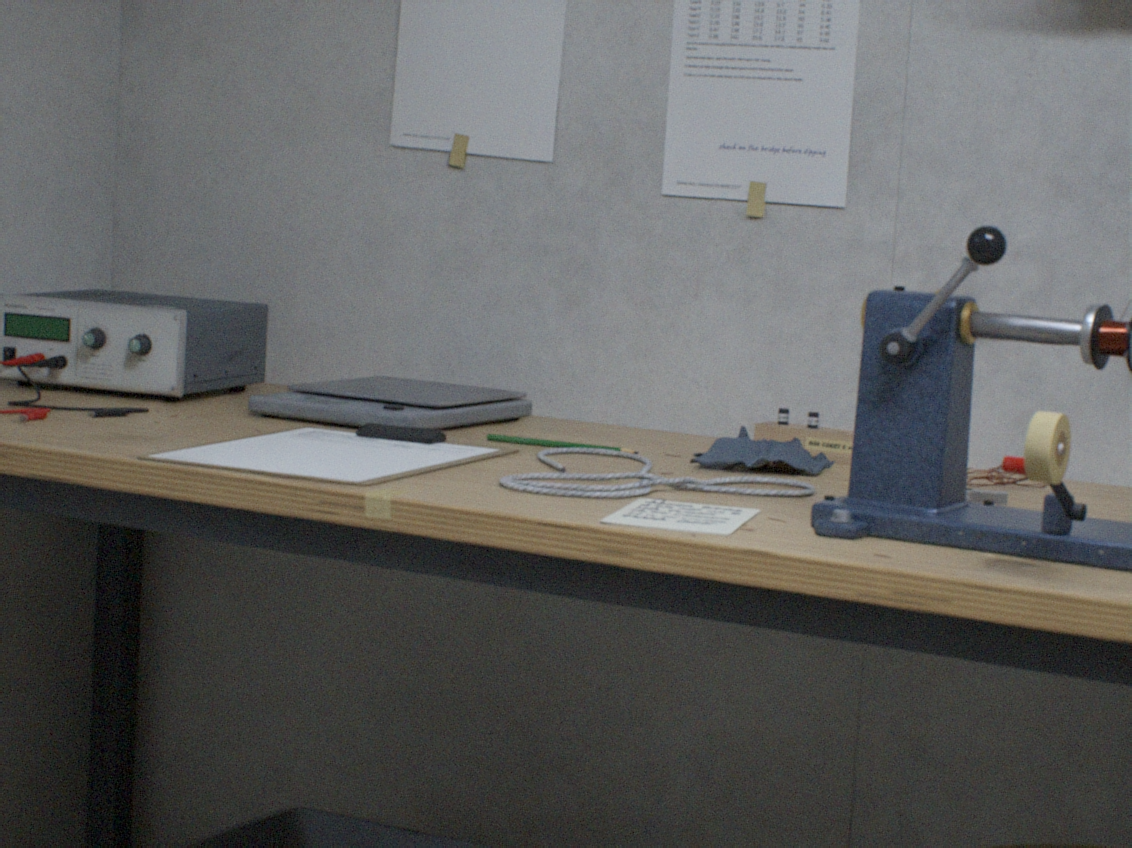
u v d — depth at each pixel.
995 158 2.464
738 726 2.643
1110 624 1.774
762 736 2.630
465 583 2.793
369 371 2.834
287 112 2.863
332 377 2.859
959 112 2.478
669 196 2.638
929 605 1.839
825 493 2.238
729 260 2.610
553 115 2.694
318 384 2.626
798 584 1.888
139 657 3.022
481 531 2.019
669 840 2.692
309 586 2.895
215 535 2.200
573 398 2.710
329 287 2.852
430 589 2.816
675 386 2.650
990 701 2.506
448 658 2.811
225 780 2.973
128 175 2.979
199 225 2.934
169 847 3.021
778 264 2.583
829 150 2.544
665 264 2.646
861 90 2.526
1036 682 2.482
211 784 2.984
